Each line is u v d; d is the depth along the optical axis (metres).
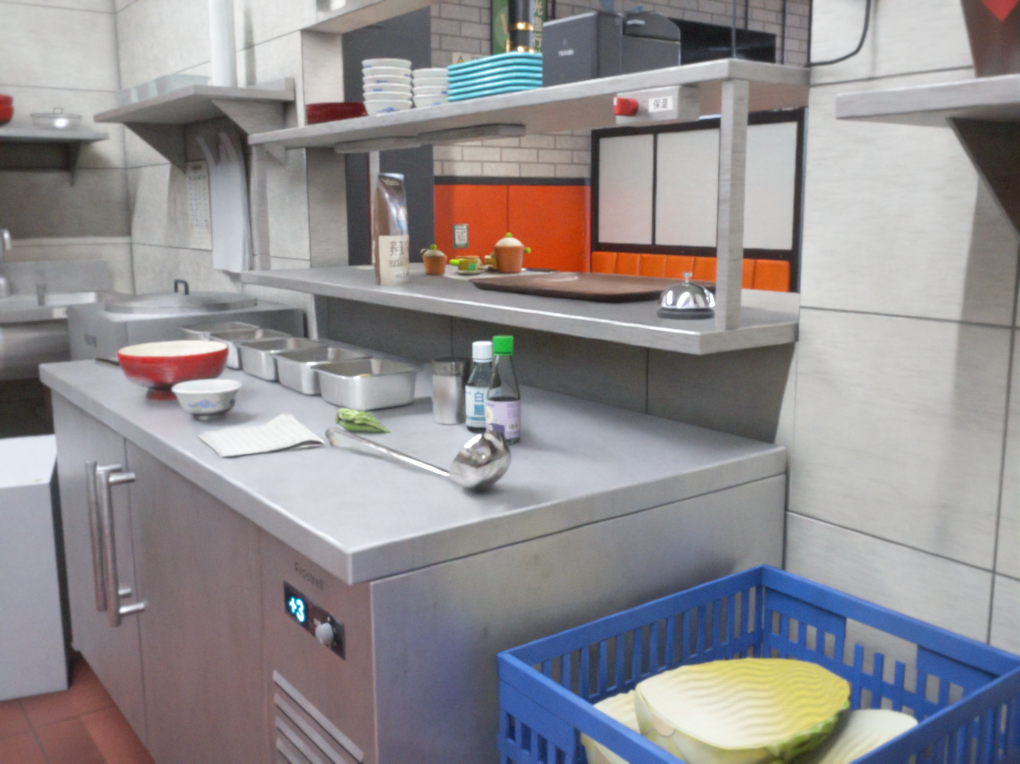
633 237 5.142
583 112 1.662
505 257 2.344
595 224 5.347
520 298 1.732
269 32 2.689
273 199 2.786
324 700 1.132
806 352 1.365
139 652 1.792
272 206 2.797
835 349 1.326
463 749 1.107
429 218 2.969
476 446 1.150
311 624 1.134
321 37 2.571
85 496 2.019
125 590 1.792
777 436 1.421
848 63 1.264
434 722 1.077
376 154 2.688
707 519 1.309
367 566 0.999
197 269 3.369
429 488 1.198
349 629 1.056
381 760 1.042
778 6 6.125
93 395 1.806
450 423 1.543
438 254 2.302
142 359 1.706
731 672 1.149
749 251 4.510
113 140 3.889
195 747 1.564
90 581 2.066
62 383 1.989
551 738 1.016
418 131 2.063
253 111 2.617
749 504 1.358
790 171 4.303
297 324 2.670
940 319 1.201
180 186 3.420
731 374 1.479
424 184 2.942
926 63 1.180
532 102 1.542
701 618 1.281
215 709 1.458
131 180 3.888
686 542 1.289
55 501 2.387
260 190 2.504
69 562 2.225
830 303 1.325
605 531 1.197
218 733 1.459
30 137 3.483
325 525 1.061
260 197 2.507
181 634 1.561
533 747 1.045
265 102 2.633
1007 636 1.173
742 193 1.268
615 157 5.190
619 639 1.194
